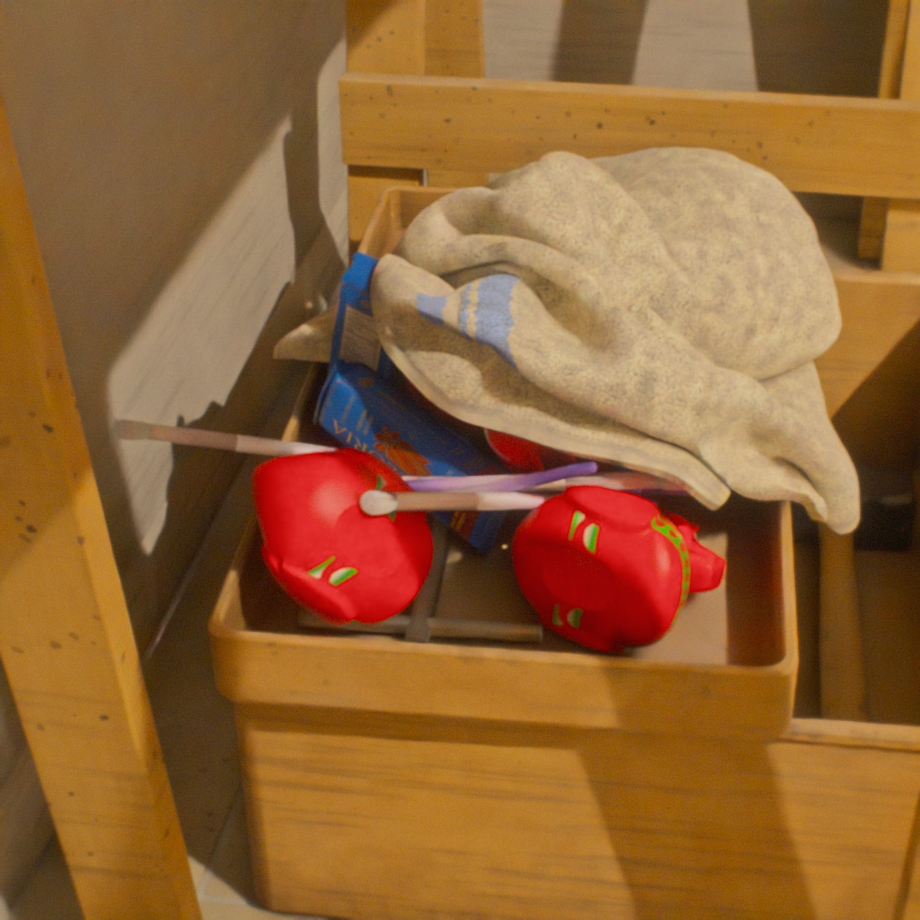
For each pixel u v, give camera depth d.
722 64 1.478
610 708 0.744
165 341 1.032
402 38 1.160
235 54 1.117
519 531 0.790
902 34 1.324
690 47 1.475
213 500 1.152
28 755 0.879
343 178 1.428
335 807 0.821
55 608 0.671
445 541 0.846
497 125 1.153
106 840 0.771
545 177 0.831
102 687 0.699
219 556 1.126
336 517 0.752
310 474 0.755
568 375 0.771
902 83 1.114
